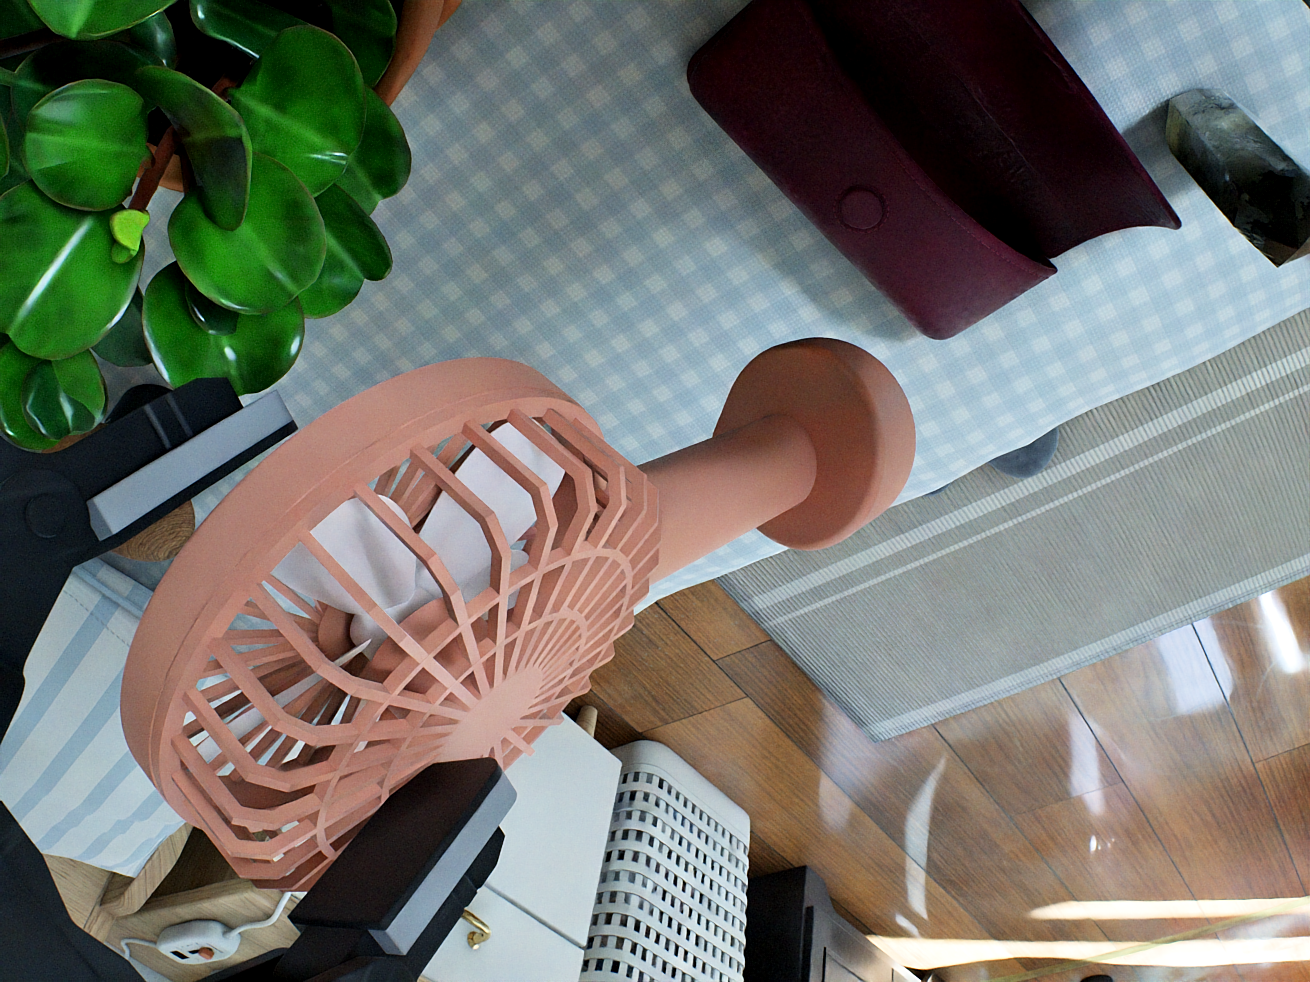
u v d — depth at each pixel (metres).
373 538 0.155
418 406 0.148
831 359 0.286
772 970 1.586
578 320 0.450
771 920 1.667
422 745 0.157
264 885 0.157
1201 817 1.500
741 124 0.351
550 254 0.430
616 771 1.398
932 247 0.366
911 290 0.381
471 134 0.398
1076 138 0.338
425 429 0.146
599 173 0.404
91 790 0.590
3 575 0.096
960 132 0.364
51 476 0.104
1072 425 1.055
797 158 0.353
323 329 0.470
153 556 0.504
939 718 1.399
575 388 0.475
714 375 0.459
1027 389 0.438
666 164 0.397
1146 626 1.230
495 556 0.143
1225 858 1.574
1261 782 1.425
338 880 0.142
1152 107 0.350
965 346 0.429
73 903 0.883
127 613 0.545
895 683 1.359
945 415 0.452
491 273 0.441
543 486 0.147
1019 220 0.384
